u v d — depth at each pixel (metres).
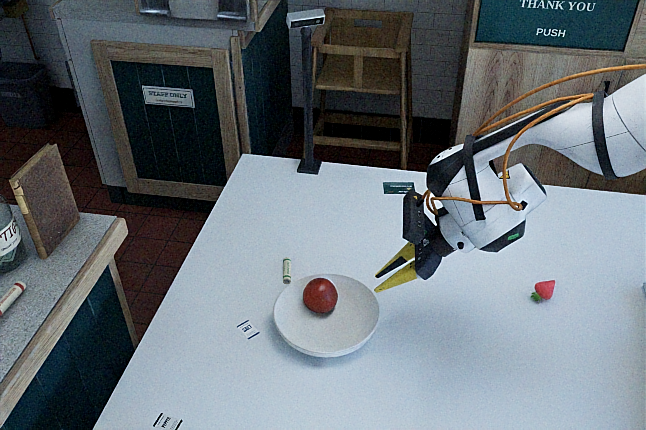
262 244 1.513
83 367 1.349
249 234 1.542
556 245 1.505
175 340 1.280
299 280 1.346
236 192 1.680
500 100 2.425
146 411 1.149
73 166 3.067
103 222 1.300
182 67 2.288
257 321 1.319
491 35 2.296
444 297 1.372
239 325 1.309
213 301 1.365
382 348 1.261
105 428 1.121
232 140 2.445
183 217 2.749
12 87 3.190
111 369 1.482
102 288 1.397
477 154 0.944
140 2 2.172
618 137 0.808
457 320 1.319
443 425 1.123
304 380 1.201
